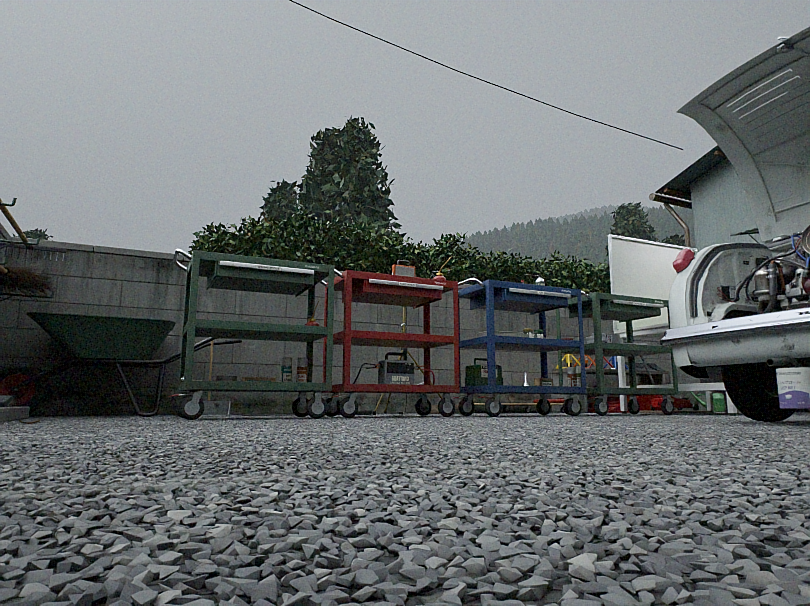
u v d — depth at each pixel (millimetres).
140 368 4039
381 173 22306
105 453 939
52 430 1759
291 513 446
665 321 5278
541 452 973
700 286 2495
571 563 307
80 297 3945
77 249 3976
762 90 2508
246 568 289
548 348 3900
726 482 621
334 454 922
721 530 397
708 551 324
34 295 3308
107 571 302
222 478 644
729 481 621
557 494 523
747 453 971
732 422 2516
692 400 6417
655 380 5815
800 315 1950
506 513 463
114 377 3960
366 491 540
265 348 4442
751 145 2735
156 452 969
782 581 268
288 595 246
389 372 3396
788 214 2729
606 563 304
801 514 430
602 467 762
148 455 939
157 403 3545
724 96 2563
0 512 438
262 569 291
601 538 377
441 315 5174
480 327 5337
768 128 2641
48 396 3775
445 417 3431
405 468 747
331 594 253
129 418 3140
